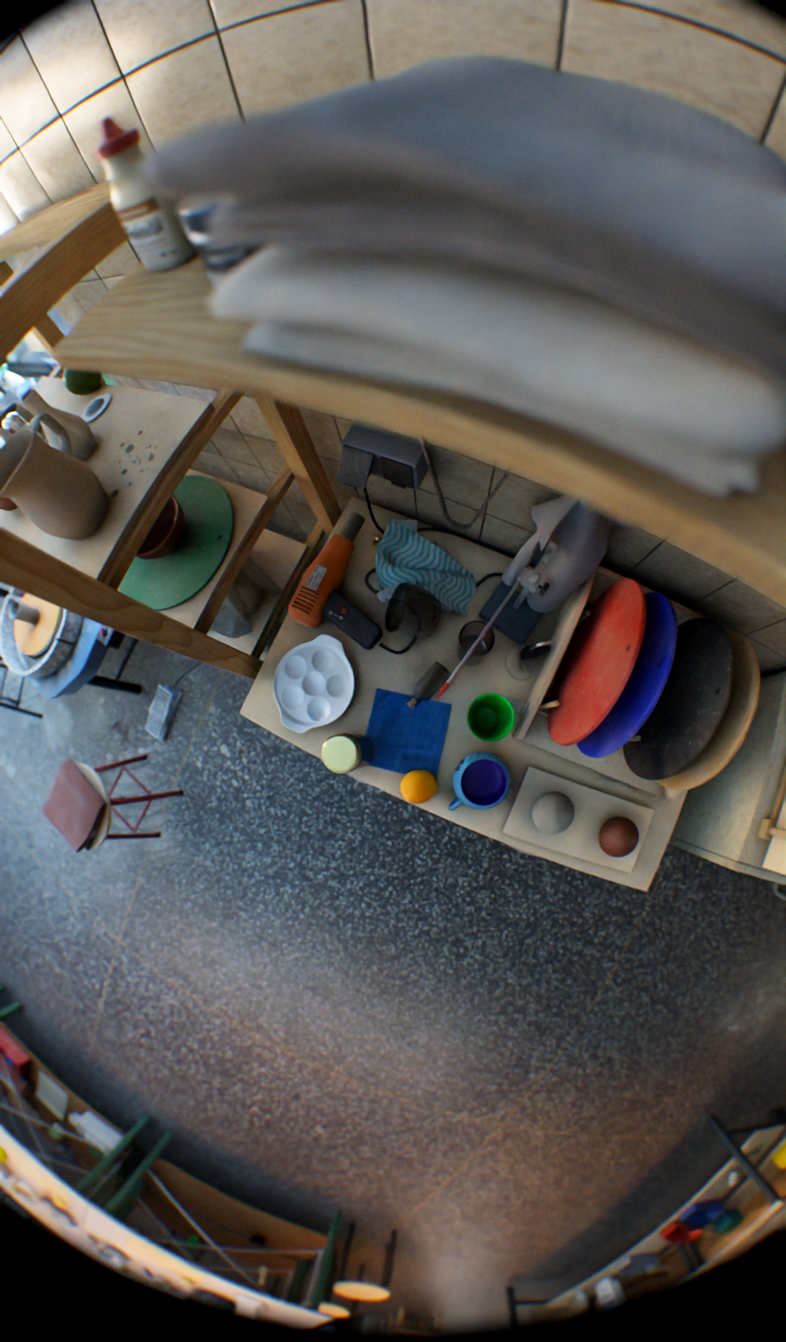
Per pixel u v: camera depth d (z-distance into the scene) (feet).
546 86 0.314
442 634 2.790
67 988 4.126
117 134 0.344
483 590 2.853
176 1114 3.427
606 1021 3.878
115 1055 3.765
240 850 4.860
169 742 5.283
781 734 2.132
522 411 0.507
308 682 2.720
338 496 3.286
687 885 4.353
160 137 0.694
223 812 5.004
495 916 4.490
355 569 2.945
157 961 4.383
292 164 0.224
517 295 0.384
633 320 0.373
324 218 0.316
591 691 1.961
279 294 0.402
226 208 0.337
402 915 4.561
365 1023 4.118
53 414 1.362
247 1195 2.753
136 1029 3.983
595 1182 2.671
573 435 0.496
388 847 4.812
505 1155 3.162
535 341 0.372
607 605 2.229
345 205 0.302
